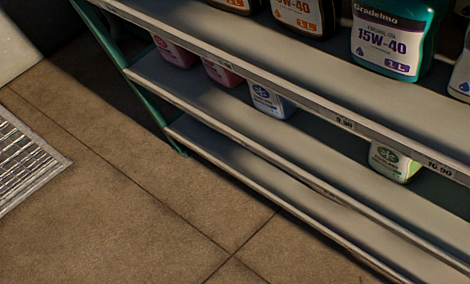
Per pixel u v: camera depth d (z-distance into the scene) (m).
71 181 1.815
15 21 2.085
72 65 2.226
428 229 0.903
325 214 1.332
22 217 1.758
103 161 1.844
